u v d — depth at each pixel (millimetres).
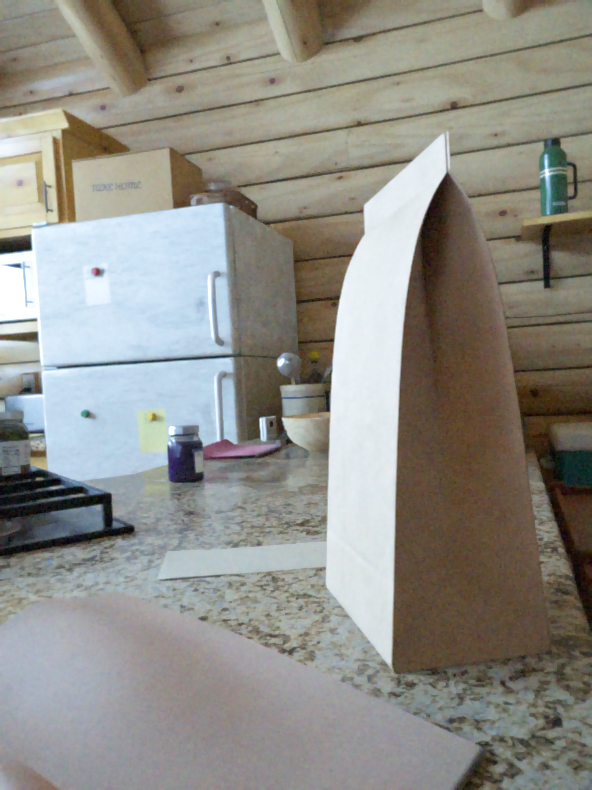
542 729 360
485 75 2735
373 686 417
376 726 345
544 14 2665
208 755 306
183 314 2304
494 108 2737
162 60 3142
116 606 437
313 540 793
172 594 621
